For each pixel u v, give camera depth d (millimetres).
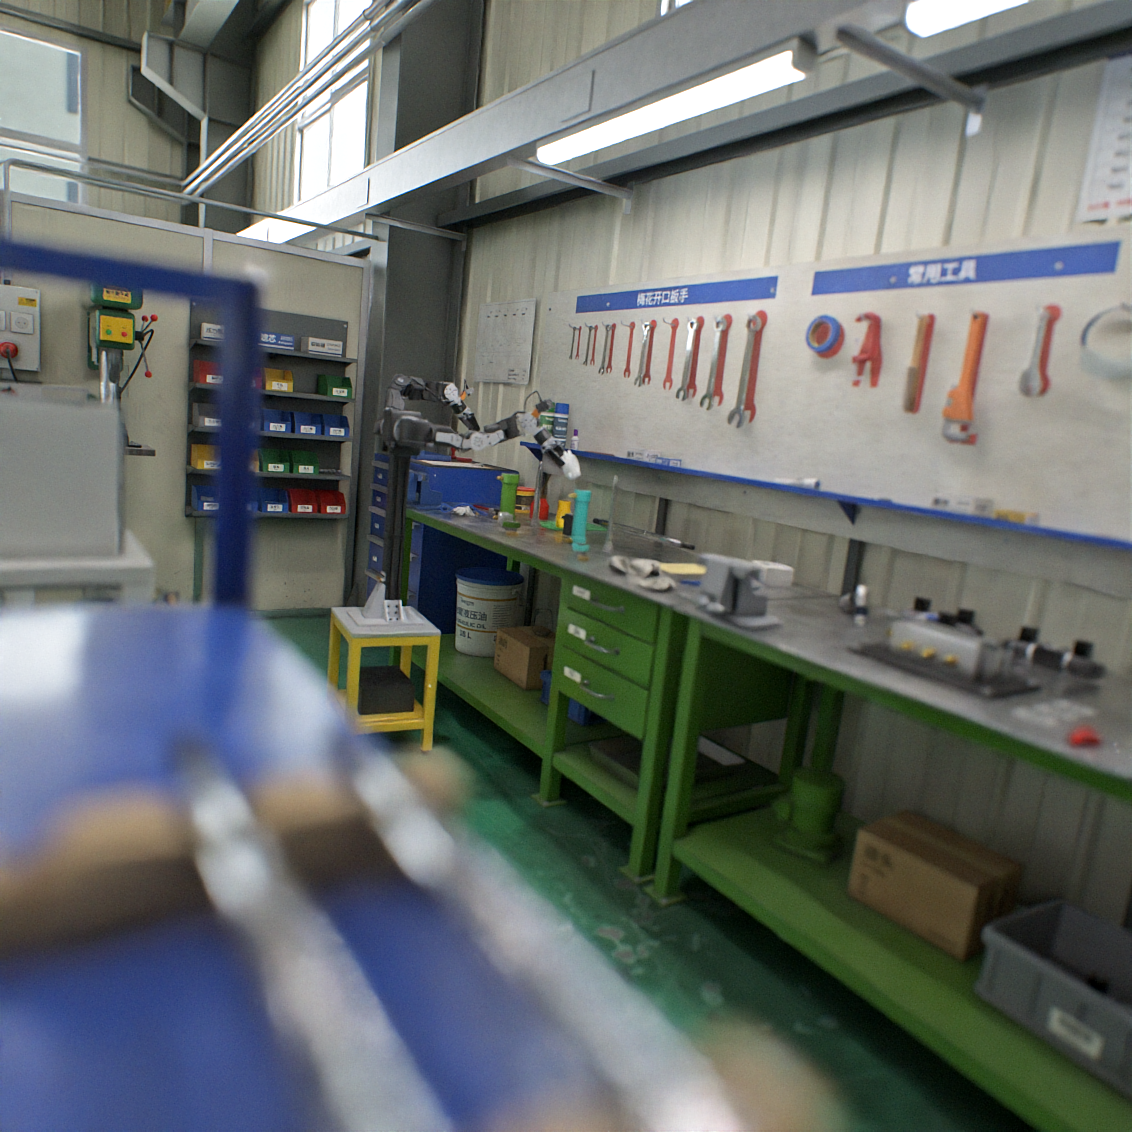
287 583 4725
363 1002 369
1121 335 1936
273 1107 311
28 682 694
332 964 391
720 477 2869
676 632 2283
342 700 3140
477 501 4124
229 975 377
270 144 8193
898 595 2483
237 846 379
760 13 2075
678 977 1993
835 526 2607
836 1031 1866
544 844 2542
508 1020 367
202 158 8504
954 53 2145
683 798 2260
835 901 2049
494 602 3695
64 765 557
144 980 368
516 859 2441
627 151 3530
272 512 4405
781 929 1957
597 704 2540
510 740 3312
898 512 2423
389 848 464
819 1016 1909
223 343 952
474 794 2821
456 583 4150
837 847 2283
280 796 441
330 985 298
